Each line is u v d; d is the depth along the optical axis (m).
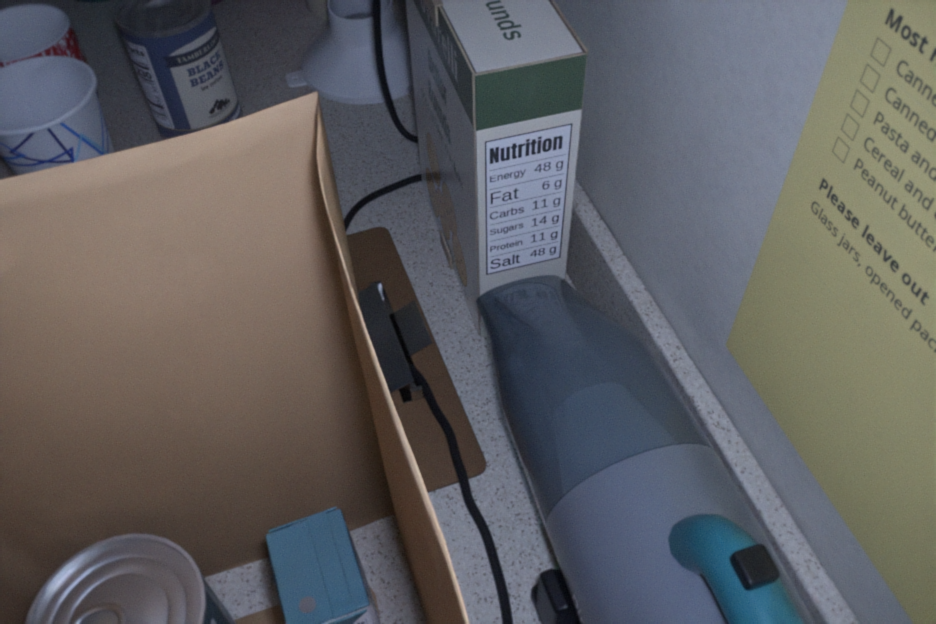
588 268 0.561
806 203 0.337
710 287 0.436
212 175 0.264
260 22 0.840
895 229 0.291
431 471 0.507
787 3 0.315
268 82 0.773
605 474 0.378
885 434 0.326
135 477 0.370
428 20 0.488
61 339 0.293
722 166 0.392
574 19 0.512
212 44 0.666
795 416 0.387
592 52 0.500
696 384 0.463
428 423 0.529
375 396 0.247
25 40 0.717
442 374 0.553
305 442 0.394
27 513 0.365
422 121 0.597
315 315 0.335
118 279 0.281
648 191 0.477
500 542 0.480
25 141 0.568
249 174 0.270
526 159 0.462
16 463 0.336
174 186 0.261
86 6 0.867
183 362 0.323
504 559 0.473
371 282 0.607
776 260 0.369
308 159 0.279
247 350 0.331
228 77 0.701
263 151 0.267
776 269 0.370
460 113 0.461
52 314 0.283
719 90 0.377
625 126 0.483
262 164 0.270
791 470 0.405
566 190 0.490
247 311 0.315
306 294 0.323
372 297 0.580
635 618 0.346
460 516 0.491
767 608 0.297
